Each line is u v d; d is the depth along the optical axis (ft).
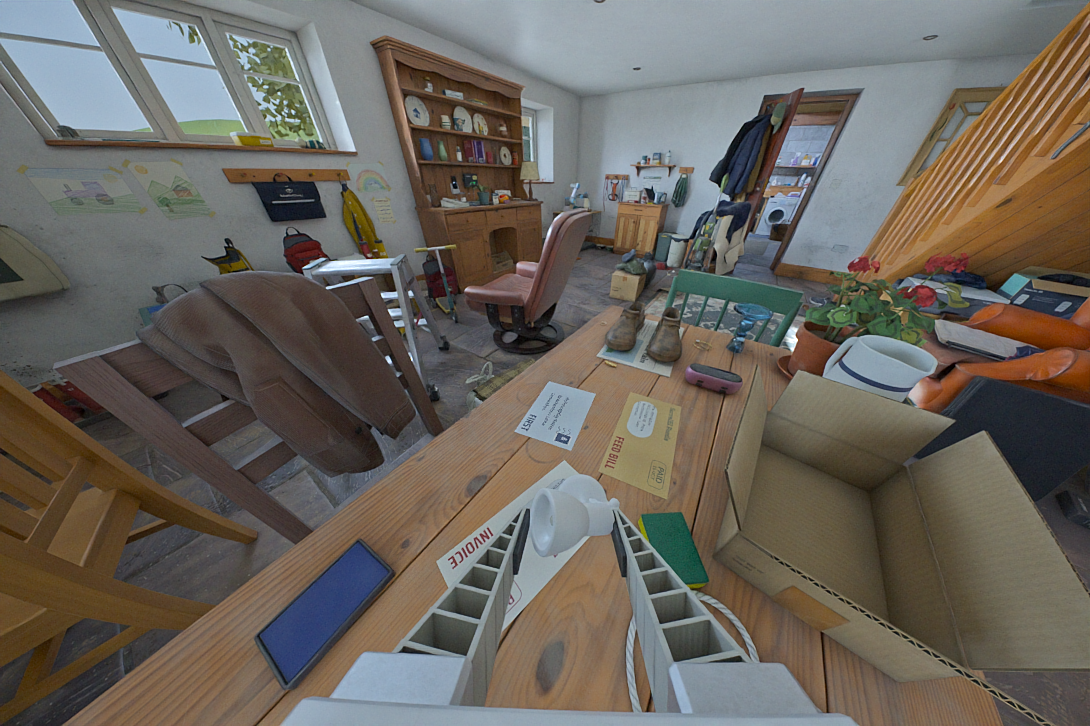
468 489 1.310
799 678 0.817
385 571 0.997
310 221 6.970
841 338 1.972
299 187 6.386
